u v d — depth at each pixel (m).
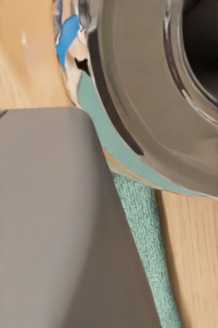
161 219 0.381
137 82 0.183
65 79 0.191
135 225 0.373
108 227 0.116
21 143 0.132
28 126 0.139
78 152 0.125
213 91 0.210
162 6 0.177
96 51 0.176
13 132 0.138
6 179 0.120
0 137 0.137
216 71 0.236
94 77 0.179
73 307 0.094
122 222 0.141
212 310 0.413
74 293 0.095
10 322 0.090
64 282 0.095
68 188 0.113
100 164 0.128
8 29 0.211
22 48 0.206
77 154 0.124
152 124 0.188
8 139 0.135
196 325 0.415
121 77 0.181
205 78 0.226
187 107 0.189
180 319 0.410
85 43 0.176
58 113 0.142
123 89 0.183
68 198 0.110
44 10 0.187
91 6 0.172
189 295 0.405
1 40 0.223
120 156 0.199
